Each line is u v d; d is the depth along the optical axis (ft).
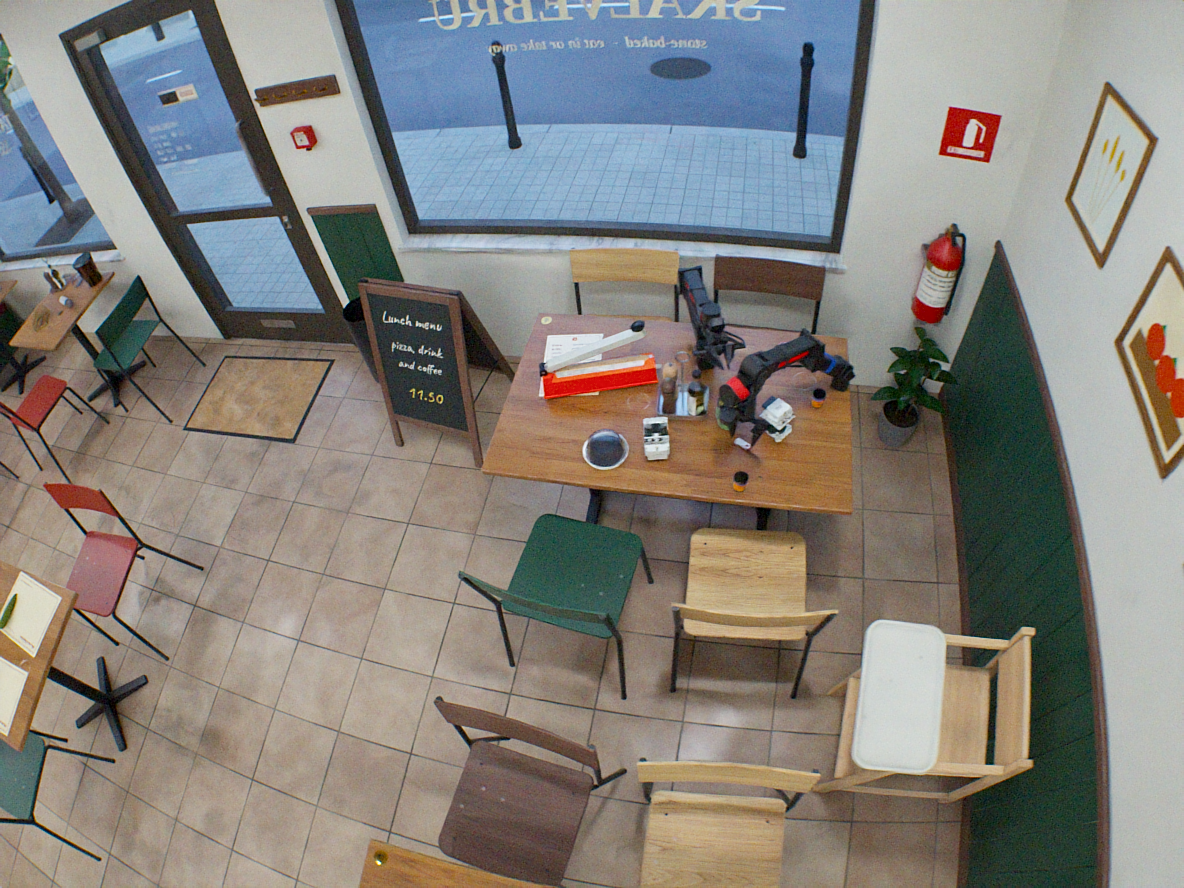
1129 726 3.707
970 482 8.361
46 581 6.377
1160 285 4.045
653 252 8.945
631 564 7.325
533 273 9.893
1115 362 4.798
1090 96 4.976
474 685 7.978
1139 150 4.203
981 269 8.221
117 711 7.612
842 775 6.102
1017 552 6.503
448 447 10.389
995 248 7.764
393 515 9.665
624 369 7.446
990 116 6.460
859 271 8.748
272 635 8.478
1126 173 4.465
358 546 9.359
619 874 6.386
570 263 9.616
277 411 11.158
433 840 6.697
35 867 5.752
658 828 5.505
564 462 7.077
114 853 6.173
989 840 5.409
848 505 6.476
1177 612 3.464
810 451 6.919
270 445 10.696
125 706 7.671
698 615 5.981
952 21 5.711
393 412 10.000
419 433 10.609
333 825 6.778
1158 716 3.377
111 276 10.673
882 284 8.837
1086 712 4.356
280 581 9.032
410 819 6.864
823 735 7.233
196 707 7.738
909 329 9.384
